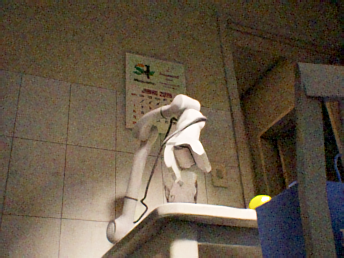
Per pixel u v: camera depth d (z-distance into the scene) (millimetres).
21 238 1464
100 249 1549
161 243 990
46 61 1848
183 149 1162
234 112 2113
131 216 1462
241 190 1916
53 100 1769
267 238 839
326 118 4323
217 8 2472
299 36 2630
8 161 1575
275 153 3620
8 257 1420
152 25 2202
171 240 913
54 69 1844
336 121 2829
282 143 3641
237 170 1961
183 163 1185
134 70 1994
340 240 729
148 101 1939
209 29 2357
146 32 2162
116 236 1412
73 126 1747
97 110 1828
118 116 1854
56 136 1696
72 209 1580
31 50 1846
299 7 2804
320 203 669
